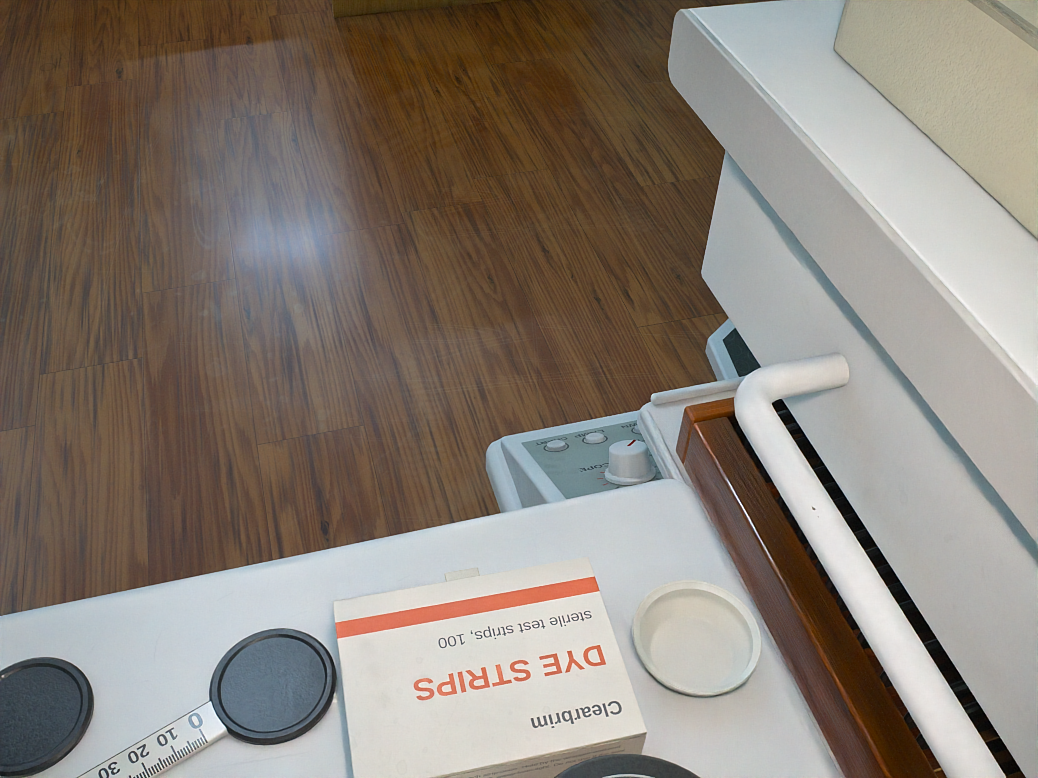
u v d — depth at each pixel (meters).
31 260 1.651
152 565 1.225
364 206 1.785
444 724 0.303
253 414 1.412
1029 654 0.236
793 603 0.398
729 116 0.314
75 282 1.612
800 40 0.319
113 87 2.076
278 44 2.231
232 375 1.468
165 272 1.636
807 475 0.262
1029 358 0.212
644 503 0.403
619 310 1.597
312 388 1.453
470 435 1.395
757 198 0.331
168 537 1.256
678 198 1.830
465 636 0.326
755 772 0.324
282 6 2.375
